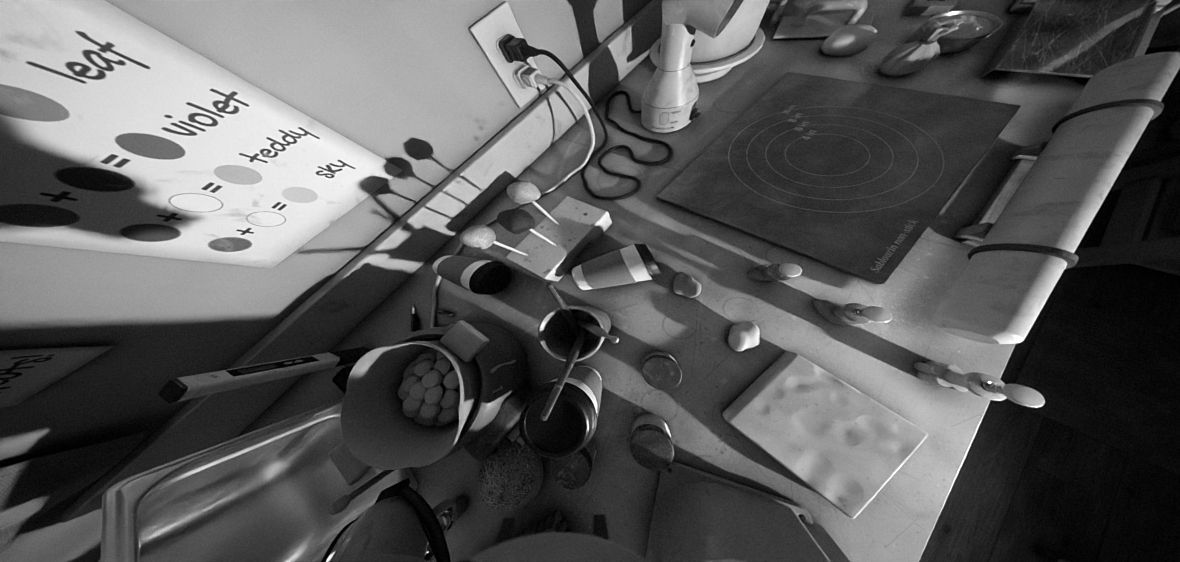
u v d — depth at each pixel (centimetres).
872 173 30.1
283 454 28.3
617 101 46.1
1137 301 81.1
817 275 27.6
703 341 27.2
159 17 14.4
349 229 29.4
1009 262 20.7
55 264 16.7
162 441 26.9
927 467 20.3
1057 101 30.2
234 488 26.3
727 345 26.6
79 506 25.1
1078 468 69.8
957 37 33.8
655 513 21.8
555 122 41.9
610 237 34.7
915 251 26.7
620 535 22.2
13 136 13.4
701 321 28.1
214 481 23.5
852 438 20.6
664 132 40.4
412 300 37.0
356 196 27.3
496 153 36.6
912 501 19.7
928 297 24.8
